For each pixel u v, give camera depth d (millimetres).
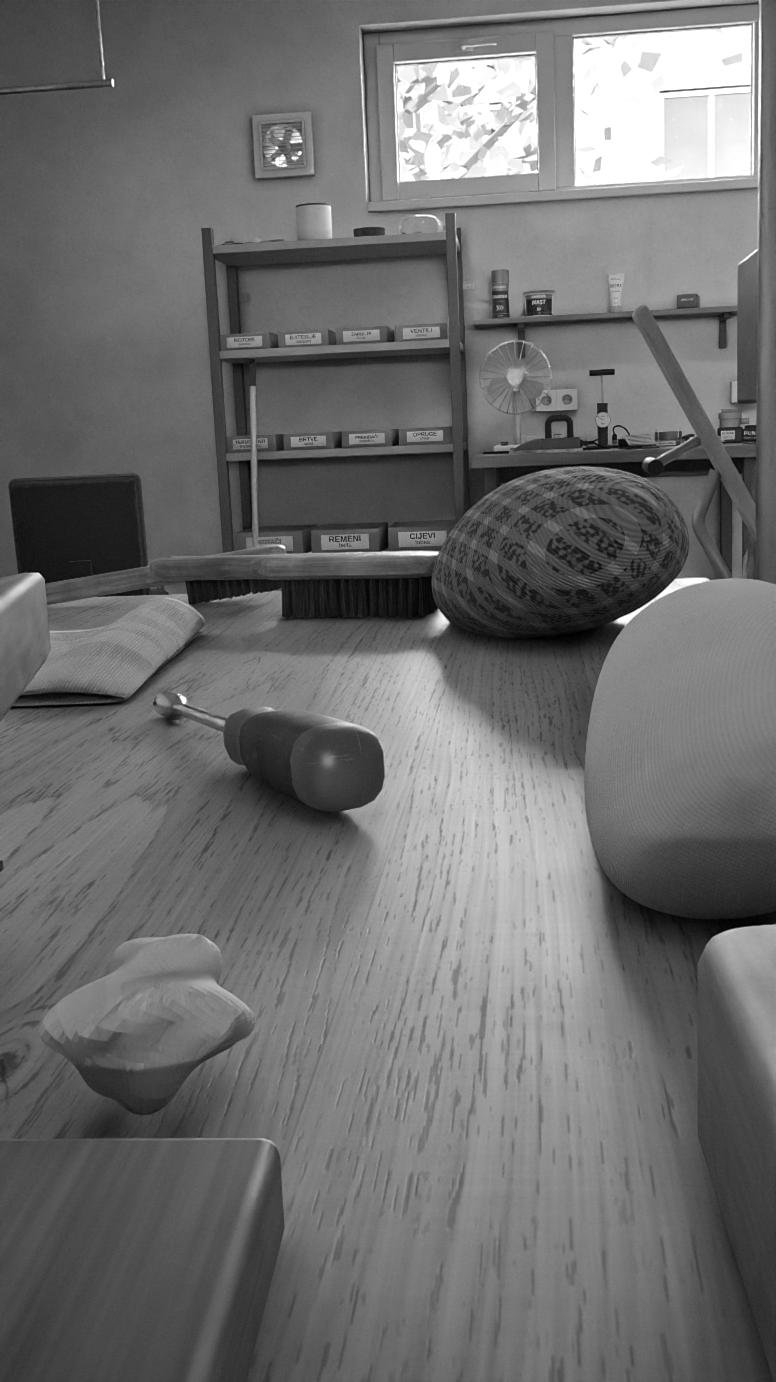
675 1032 283
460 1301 200
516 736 556
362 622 903
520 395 4825
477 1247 212
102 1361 163
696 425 1864
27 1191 201
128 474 4438
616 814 355
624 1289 201
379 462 5246
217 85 5042
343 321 5158
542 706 612
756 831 324
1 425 5376
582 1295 200
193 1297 174
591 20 4956
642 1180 229
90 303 5246
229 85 5037
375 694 657
